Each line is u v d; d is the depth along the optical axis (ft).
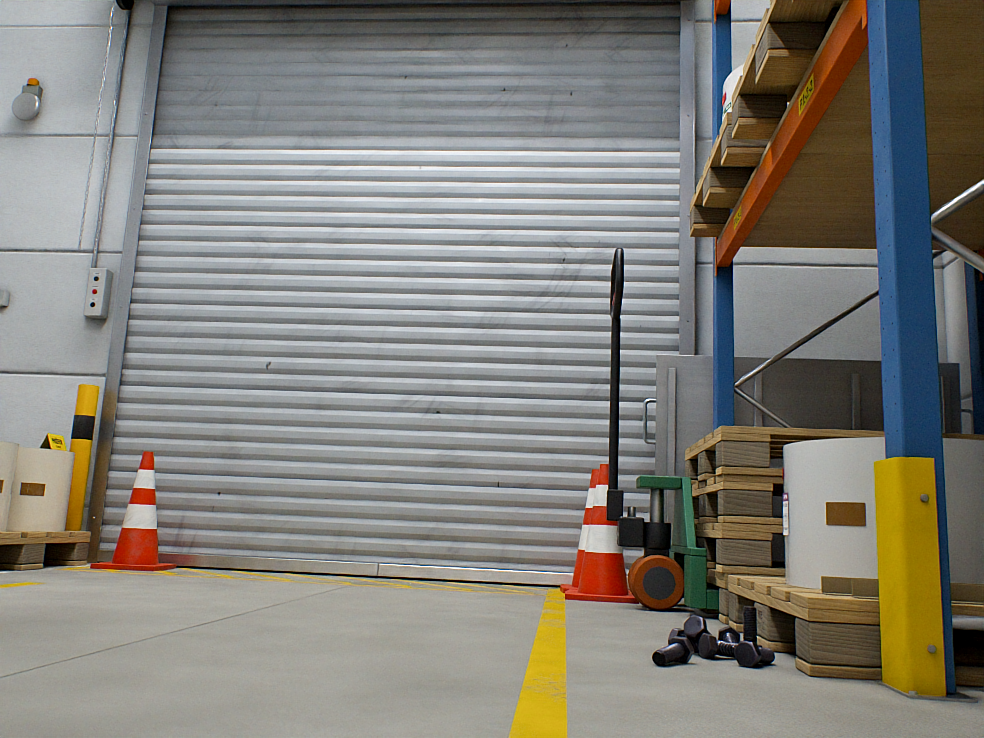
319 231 13.627
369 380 13.065
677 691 4.535
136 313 13.585
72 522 12.523
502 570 12.218
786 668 5.522
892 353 5.191
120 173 14.313
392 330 13.182
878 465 5.216
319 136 14.041
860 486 6.084
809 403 11.852
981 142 8.325
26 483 11.274
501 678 4.680
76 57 14.807
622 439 12.554
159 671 4.424
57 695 3.754
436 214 13.576
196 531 12.784
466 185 13.610
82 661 4.608
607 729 3.591
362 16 14.422
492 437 12.705
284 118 14.147
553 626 7.263
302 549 12.597
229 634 5.899
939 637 4.727
